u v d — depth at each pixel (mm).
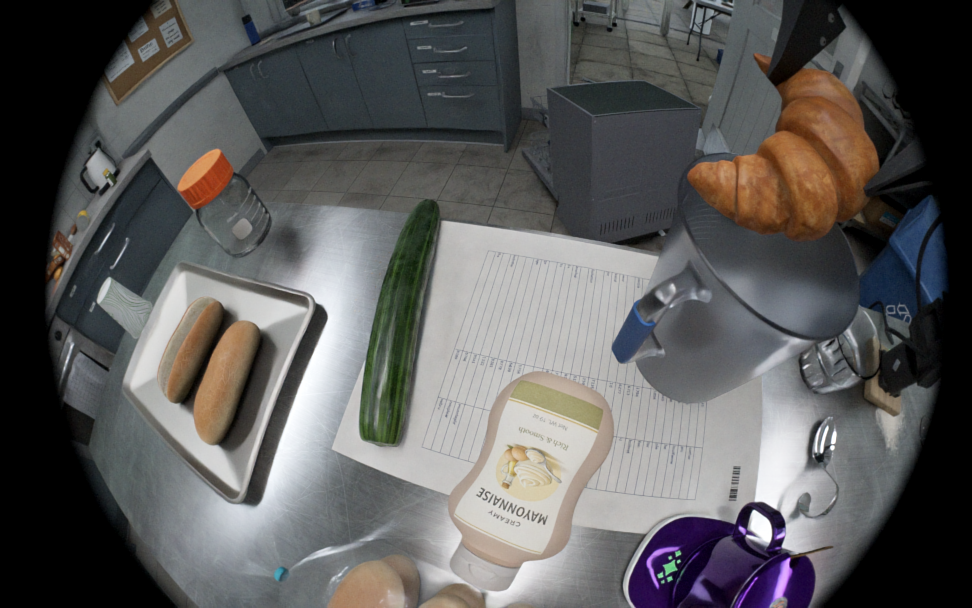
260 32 1627
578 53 2722
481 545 207
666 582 195
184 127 1462
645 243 1496
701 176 134
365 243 427
